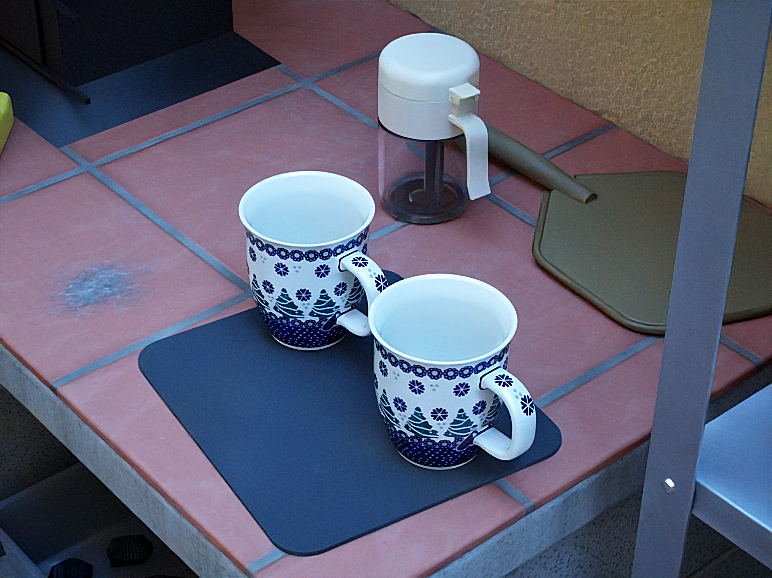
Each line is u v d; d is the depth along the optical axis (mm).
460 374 973
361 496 1016
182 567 1835
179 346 1134
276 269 1079
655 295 1182
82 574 1796
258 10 1553
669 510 972
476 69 1207
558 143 1364
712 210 850
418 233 1255
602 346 1145
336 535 989
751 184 1299
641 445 1080
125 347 1139
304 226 1149
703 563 1247
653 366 1128
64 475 1812
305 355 1128
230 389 1098
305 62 1472
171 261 1222
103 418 1078
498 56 1479
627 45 1347
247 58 1454
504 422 1073
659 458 961
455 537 993
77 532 1853
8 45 1407
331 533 990
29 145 1353
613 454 1058
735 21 790
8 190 1298
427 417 993
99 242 1241
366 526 995
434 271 1215
